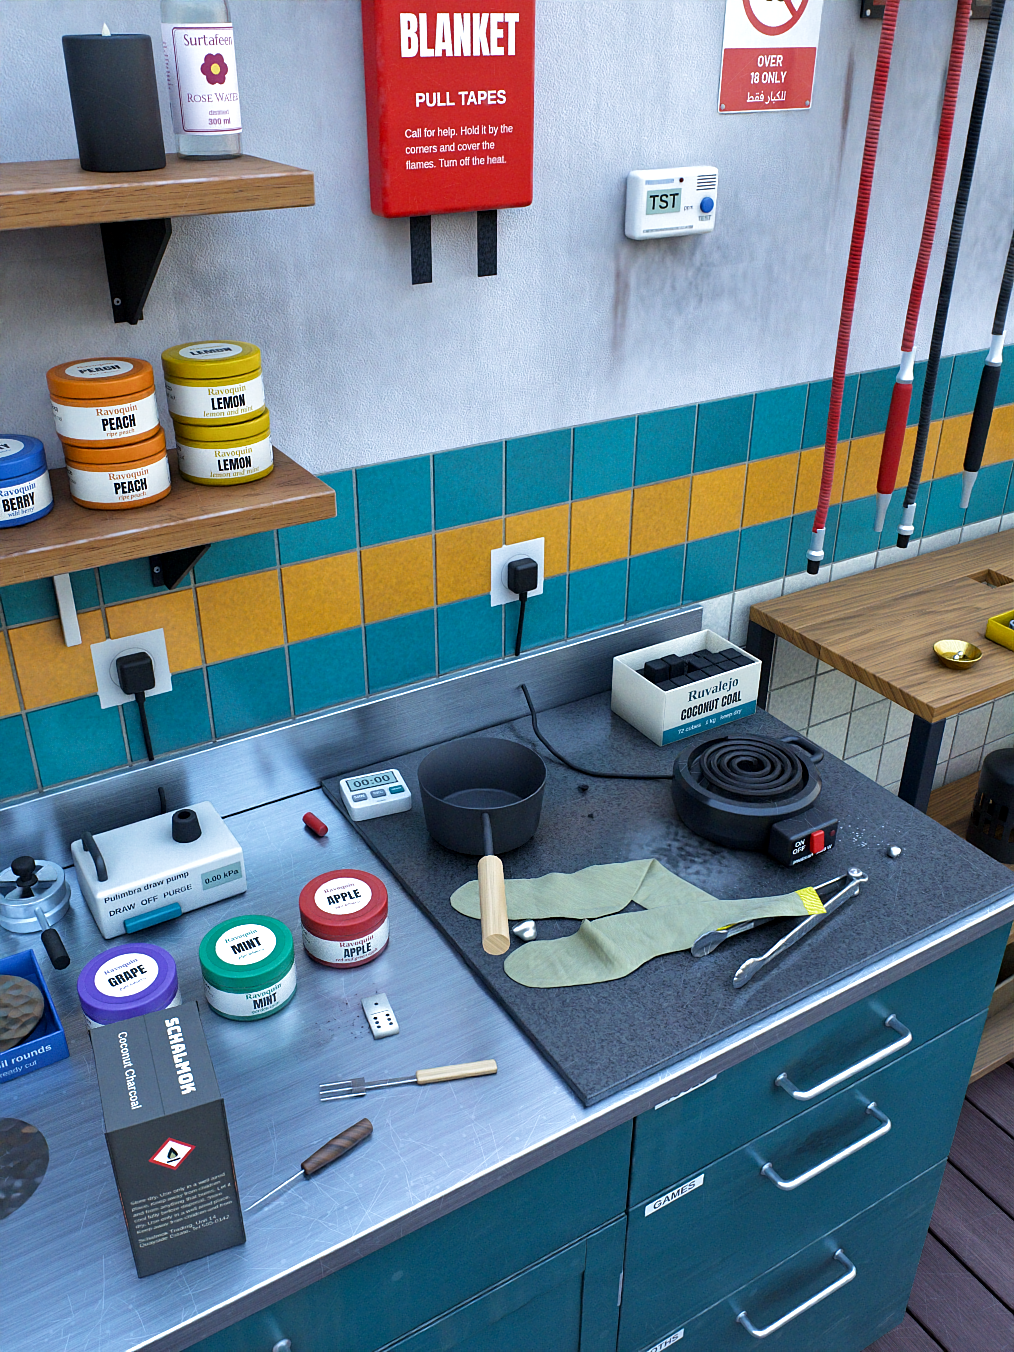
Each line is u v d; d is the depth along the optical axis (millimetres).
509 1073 1106
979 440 1787
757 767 1425
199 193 955
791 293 1600
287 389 1286
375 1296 1030
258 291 1225
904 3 1496
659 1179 1197
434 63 1170
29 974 1210
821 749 1567
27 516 1052
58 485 1141
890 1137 1443
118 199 926
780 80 1446
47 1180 1003
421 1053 1127
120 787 1361
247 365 1100
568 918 1276
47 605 1243
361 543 1409
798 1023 1180
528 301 1395
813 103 1488
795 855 1322
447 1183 1002
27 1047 1090
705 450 1632
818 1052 1258
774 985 1189
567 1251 1158
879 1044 1324
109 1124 851
